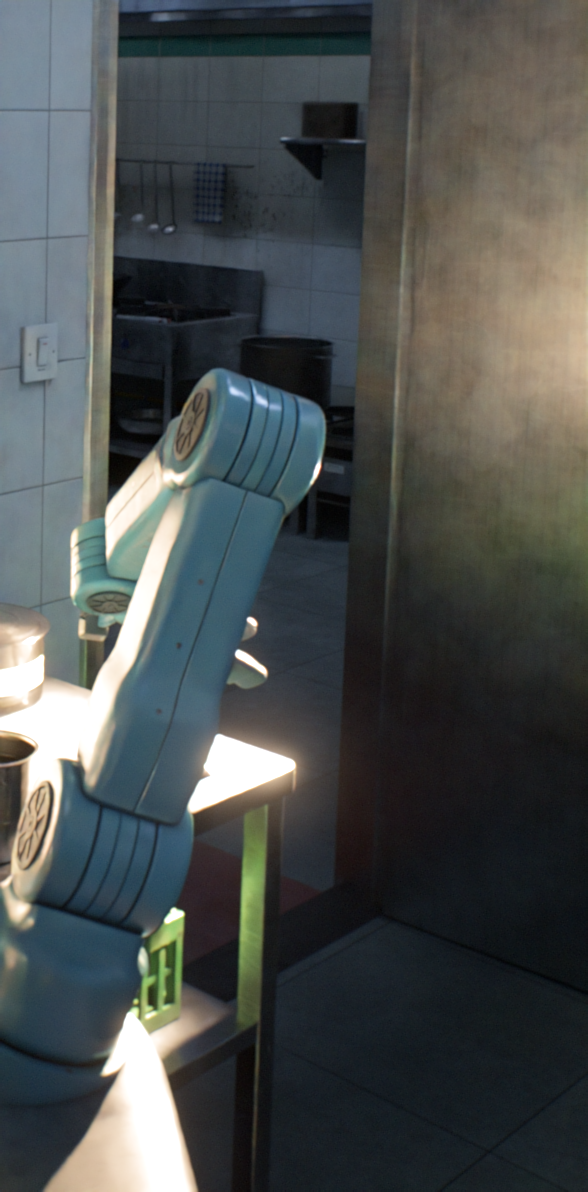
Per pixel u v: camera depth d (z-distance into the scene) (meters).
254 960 2.277
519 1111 2.940
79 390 2.787
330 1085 3.011
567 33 3.156
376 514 3.596
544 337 3.247
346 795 3.722
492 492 3.353
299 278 7.426
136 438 7.639
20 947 1.230
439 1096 2.982
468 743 3.446
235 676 1.615
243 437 1.230
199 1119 2.906
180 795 1.232
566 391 3.227
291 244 7.440
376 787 3.648
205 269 7.755
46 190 2.679
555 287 3.222
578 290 3.191
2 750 2.019
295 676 5.134
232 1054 2.250
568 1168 2.785
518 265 3.268
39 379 2.700
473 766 3.443
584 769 3.279
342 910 3.659
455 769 3.472
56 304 2.725
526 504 3.307
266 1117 2.320
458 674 3.445
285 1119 2.909
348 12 7.005
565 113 3.174
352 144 6.830
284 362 6.920
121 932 1.243
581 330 3.195
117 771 1.223
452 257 3.361
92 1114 1.215
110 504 1.460
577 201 3.175
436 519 3.444
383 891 3.675
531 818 3.367
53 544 2.786
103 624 1.604
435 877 3.530
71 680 2.856
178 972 2.275
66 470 2.787
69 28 2.673
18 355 2.679
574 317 3.202
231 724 4.735
